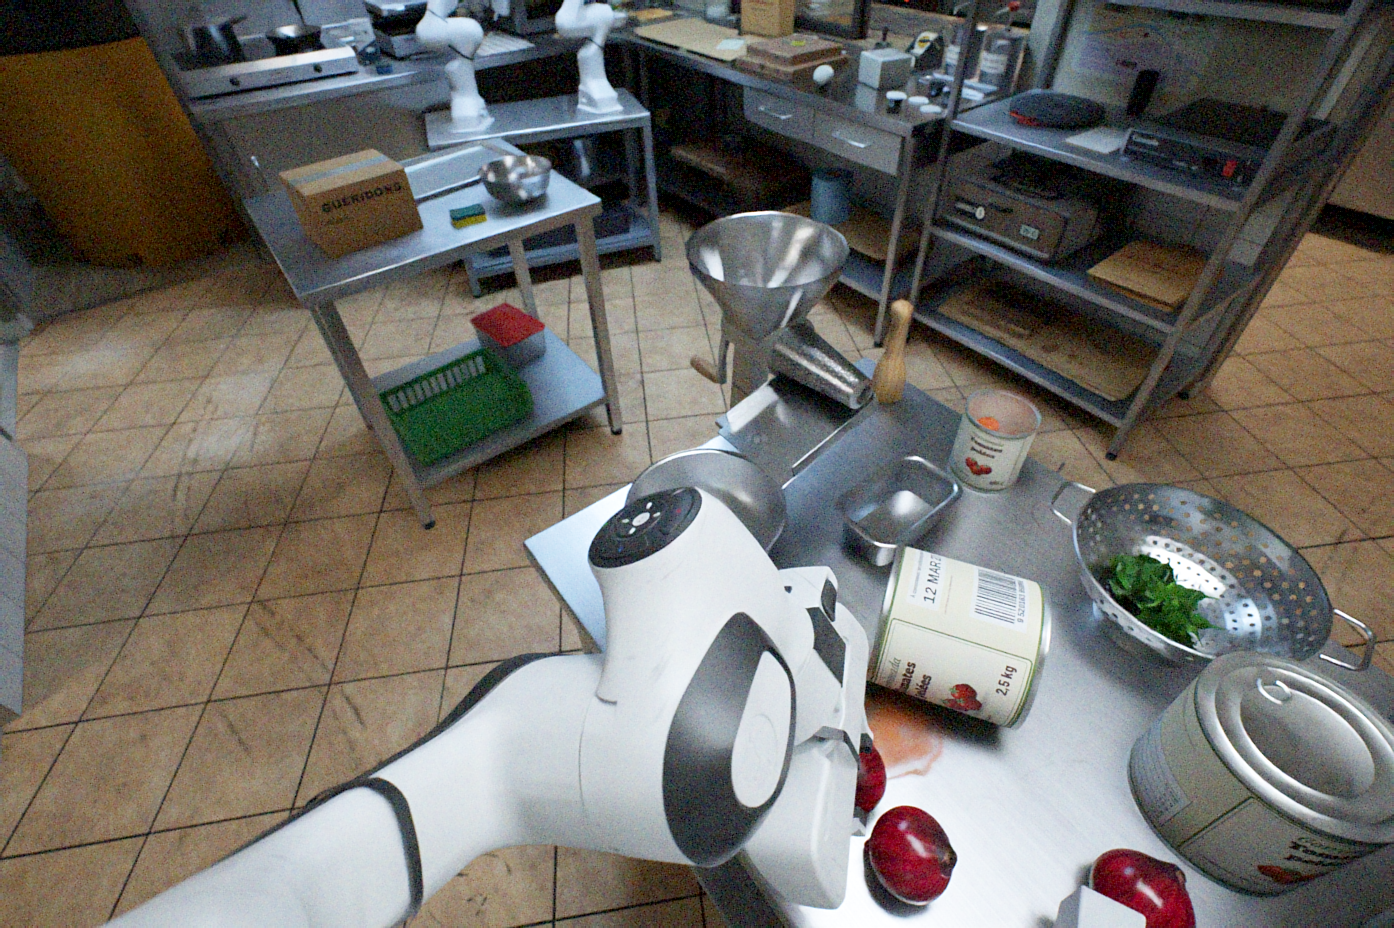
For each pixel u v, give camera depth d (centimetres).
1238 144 175.6
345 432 247.8
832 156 341.0
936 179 234.1
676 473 93.9
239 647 182.3
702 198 338.3
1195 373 235.4
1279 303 296.9
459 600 191.8
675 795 27.8
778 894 61.1
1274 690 58.8
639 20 344.7
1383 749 55.0
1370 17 142.5
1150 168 185.3
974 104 231.8
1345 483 216.7
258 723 166.4
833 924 59.3
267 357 285.8
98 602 194.7
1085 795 66.6
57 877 143.2
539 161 186.5
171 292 330.2
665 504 35.5
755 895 117.0
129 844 147.4
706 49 299.6
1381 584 188.4
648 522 34.7
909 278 273.6
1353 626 179.0
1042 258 218.9
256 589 196.7
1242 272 214.2
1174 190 177.3
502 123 285.3
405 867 27.9
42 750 163.3
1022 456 92.7
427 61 298.4
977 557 88.5
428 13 258.9
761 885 62.7
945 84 240.4
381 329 299.8
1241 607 76.5
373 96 287.0
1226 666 60.5
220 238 369.1
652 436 241.7
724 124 393.8
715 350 280.4
